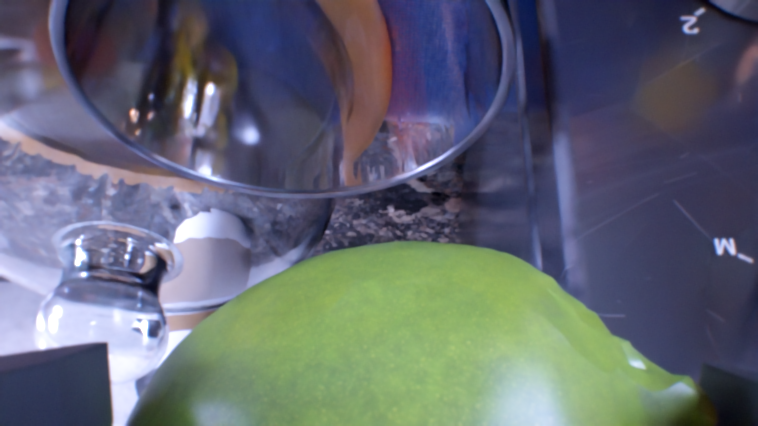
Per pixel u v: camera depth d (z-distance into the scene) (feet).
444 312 0.280
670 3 0.718
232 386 0.282
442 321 0.277
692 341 0.569
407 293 0.287
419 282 0.291
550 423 0.263
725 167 0.637
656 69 0.684
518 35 0.846
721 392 0.308
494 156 1.001
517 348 0.273
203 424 0.280
